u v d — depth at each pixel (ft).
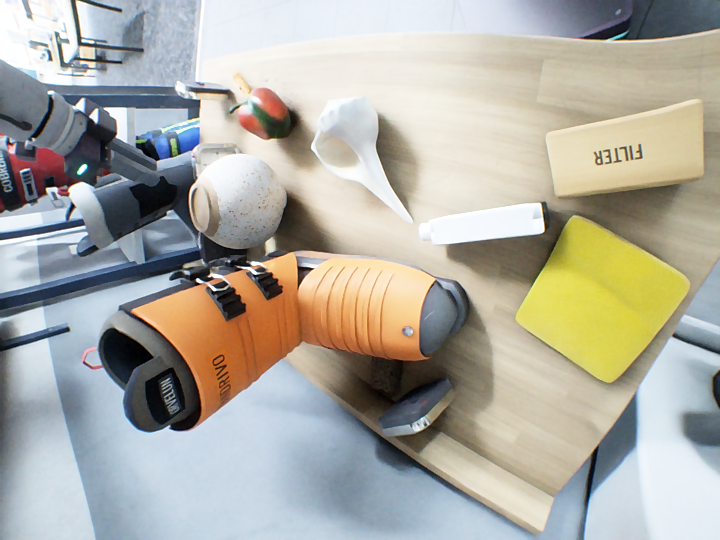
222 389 0.902
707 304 1.622
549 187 0.974
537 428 1.161
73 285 2.154
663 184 0.671
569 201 0.940
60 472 1.050
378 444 1.523
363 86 1.353
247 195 1.499
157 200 1.939
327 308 1.226
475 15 2.507
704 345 1.674
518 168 1.028
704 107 0.645
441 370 1.427
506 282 1.148
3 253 2.618
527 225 0.916
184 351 0.804
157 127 7.121
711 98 0.636
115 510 0.977
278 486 1.249
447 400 1.285
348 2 4.195
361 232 1.557
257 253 2.208
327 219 1.688
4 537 0.871
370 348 1.242
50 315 1.942
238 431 1.481
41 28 23.539
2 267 2.383
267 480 1.267
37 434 1.166
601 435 0.982
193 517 1.038
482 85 1.030
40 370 1.492
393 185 1.379
